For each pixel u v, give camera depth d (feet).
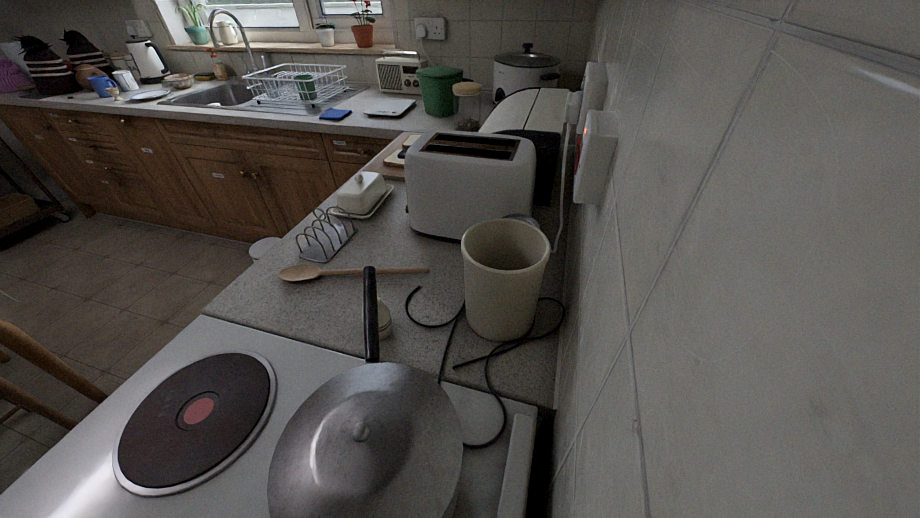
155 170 6.329
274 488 0.953
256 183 5.743
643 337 0.550
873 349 0.183
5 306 6.072
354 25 5.661
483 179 1.998
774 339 0.259
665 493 0.385
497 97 4.551
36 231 7.946
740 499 0.264
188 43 6.795
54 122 6.308
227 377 1.581
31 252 7.312
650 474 0.433
